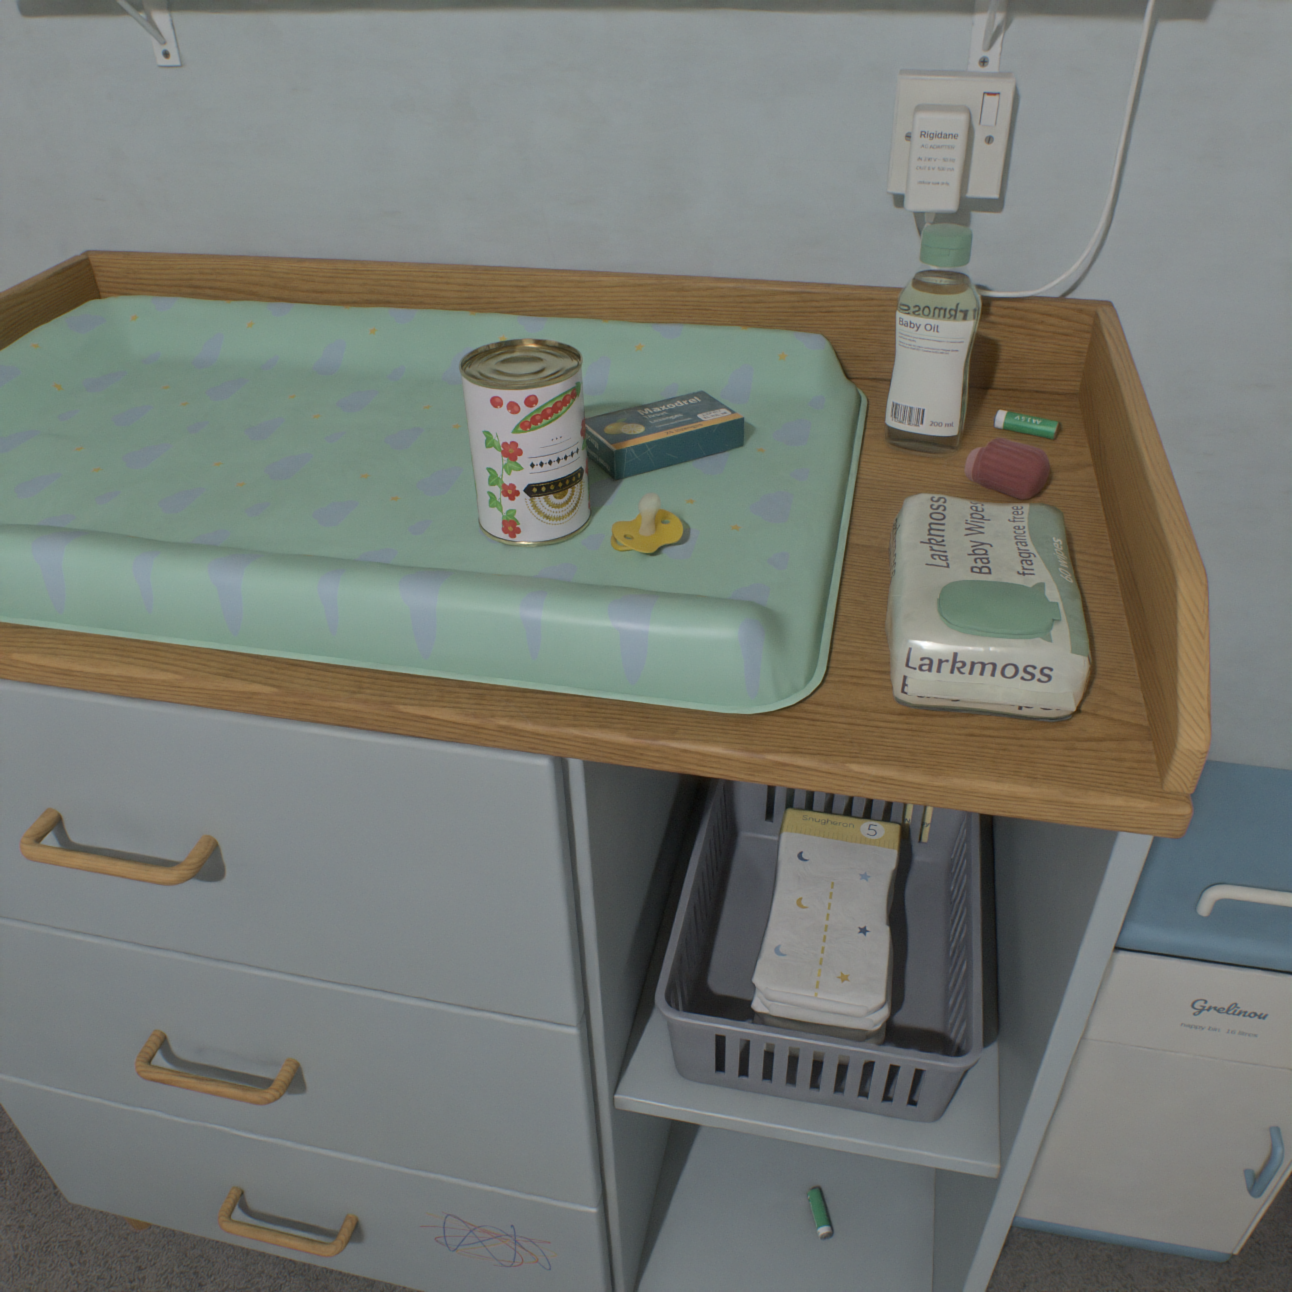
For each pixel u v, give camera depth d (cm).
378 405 90.3
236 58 95.1
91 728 68.0
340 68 93.8
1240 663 108.8
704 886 94.9
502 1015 77.1
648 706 60.8
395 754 63.3
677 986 86.3
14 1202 129.1
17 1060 98.3
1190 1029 99.1
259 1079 89.9
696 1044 81.9
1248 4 77.4
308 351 96.9
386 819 66.9
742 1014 90.6
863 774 56.7
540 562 69.2
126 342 100.2
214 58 95.5
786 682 60.1
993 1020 90.0
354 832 68.3
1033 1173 117.6
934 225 76.9
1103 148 85.0
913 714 59.8
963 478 81.5
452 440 84.6
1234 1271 120.5
